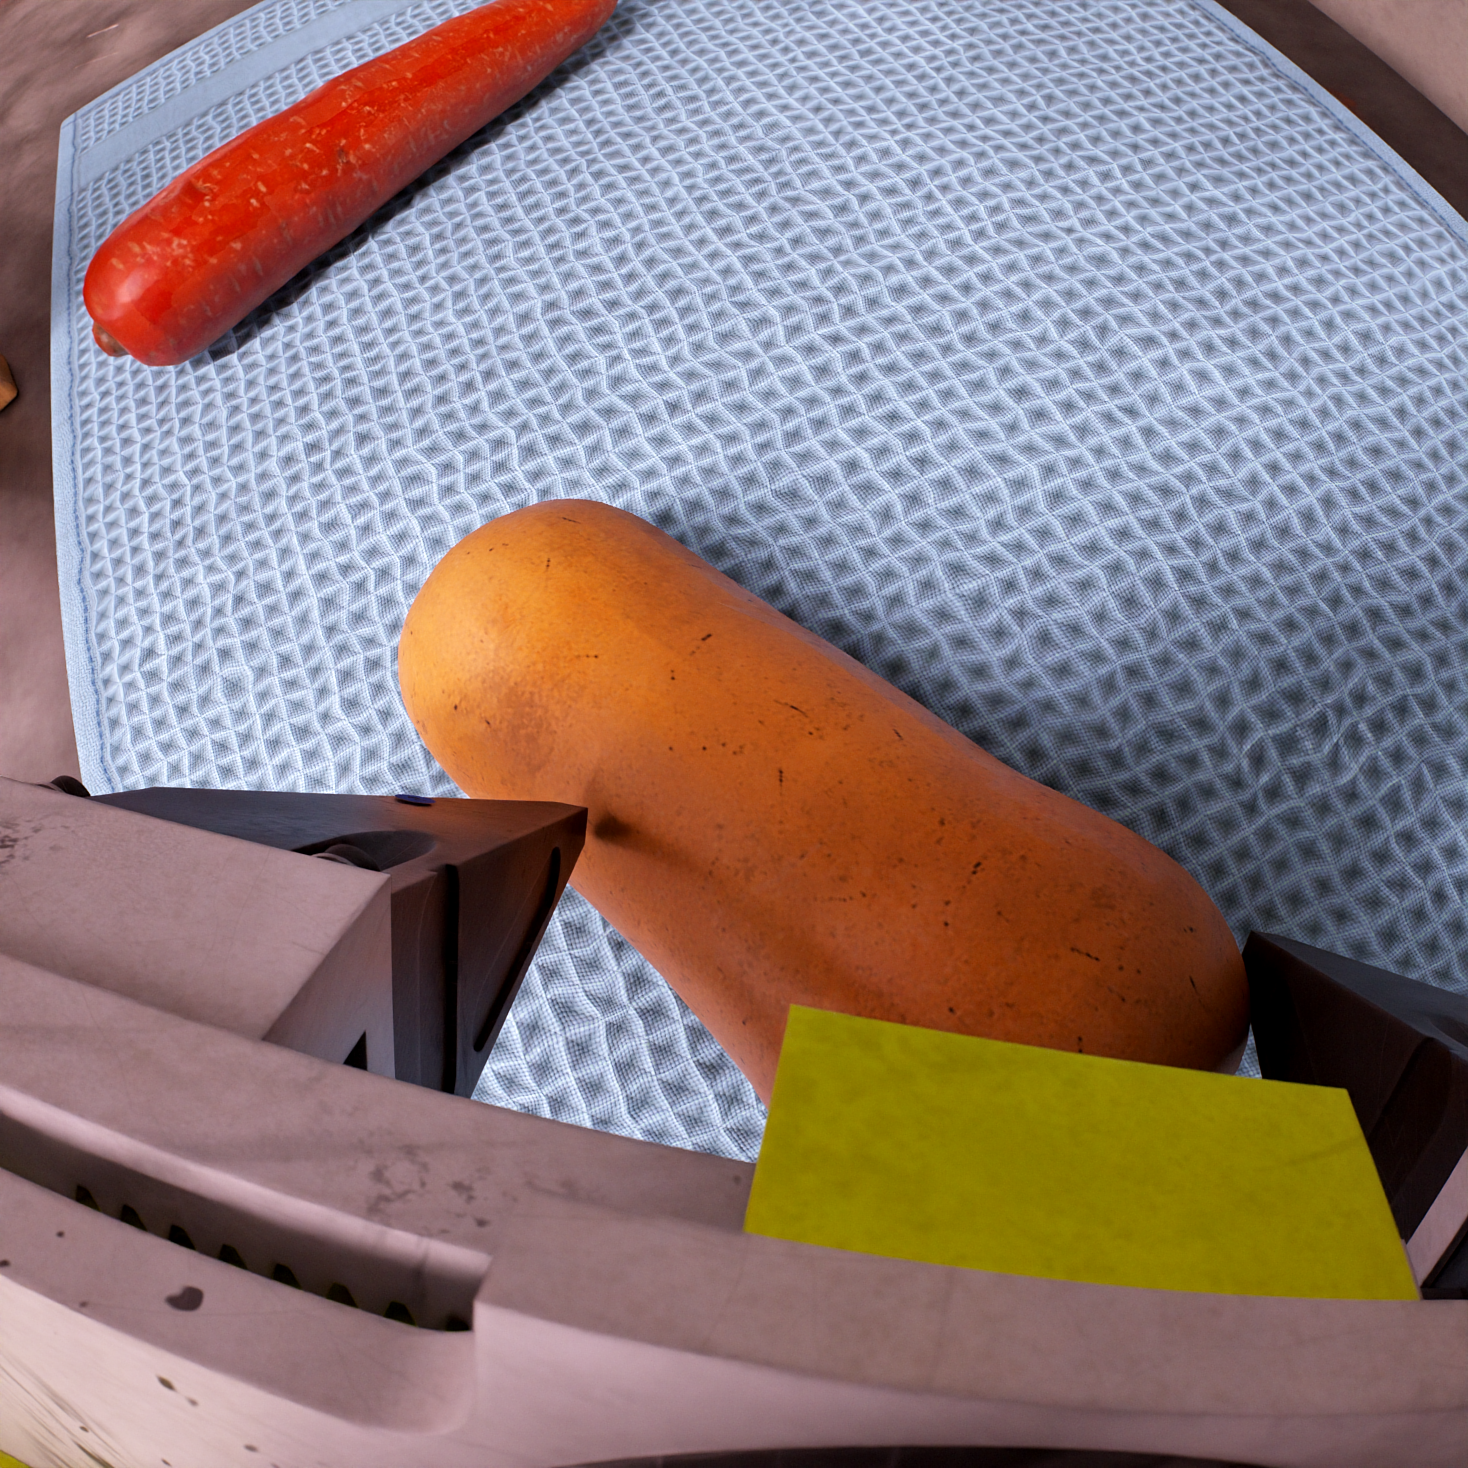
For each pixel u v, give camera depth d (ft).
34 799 0.264
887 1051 0.166
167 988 0.210
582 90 0.875
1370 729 0.569
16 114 1.163
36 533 0.828
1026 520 0.653
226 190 0.731
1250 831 0.565
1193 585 0.619
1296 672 0.590
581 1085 0.589
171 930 0.227
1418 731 0.562
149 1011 0.198
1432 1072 0.275
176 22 1.141
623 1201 0.176
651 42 0.886
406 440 0.762
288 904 0.242
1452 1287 0.230
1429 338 0.646
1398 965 0.523
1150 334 0.683
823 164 0.787
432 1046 0.322
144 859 0.249
